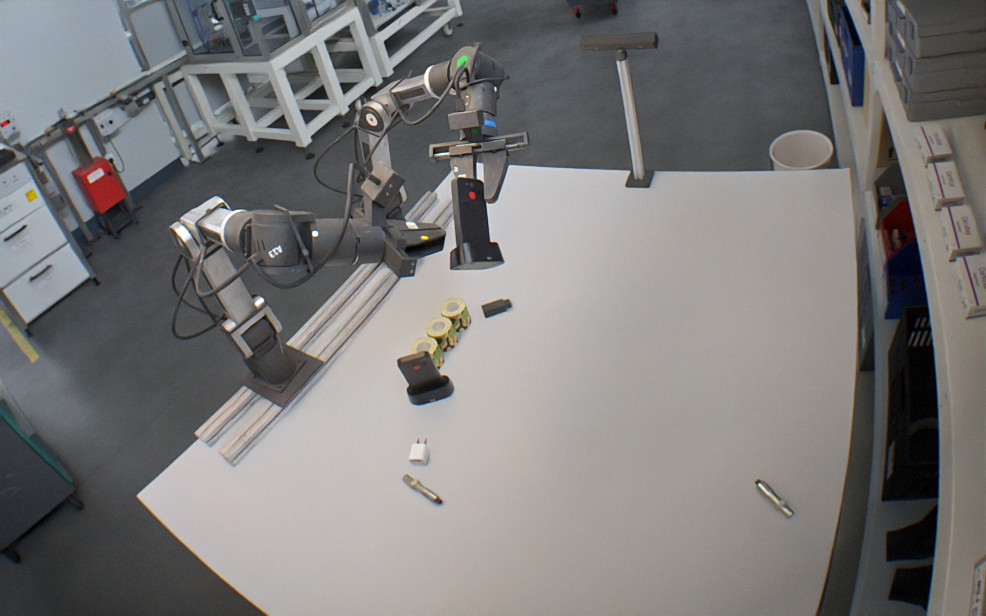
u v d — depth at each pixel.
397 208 1.221
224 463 0.760
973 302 0.483
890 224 1.124
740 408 0.614
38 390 1.967
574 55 4.178
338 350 0.994
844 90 1.833
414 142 3.648
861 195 1.378
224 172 3.966
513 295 1.037
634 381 0.745
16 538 1.030
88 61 3.682
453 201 0.742
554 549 0.506
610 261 1.038
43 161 3.103
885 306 0.927
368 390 0.889
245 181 3.746
